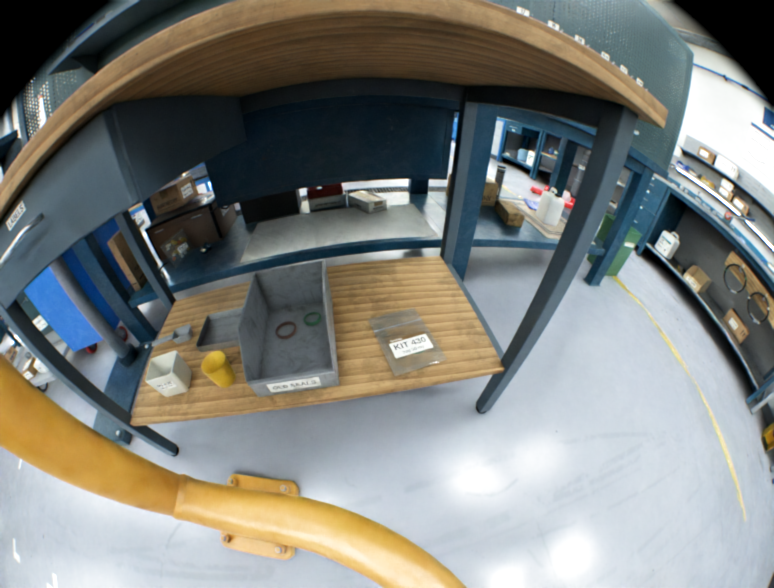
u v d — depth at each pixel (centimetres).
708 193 88.4
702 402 81.6
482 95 39.4
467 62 19.9
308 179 73.0
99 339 84.3
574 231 32.4
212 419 79.5
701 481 57.0
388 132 64.4
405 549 29.1
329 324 55.9
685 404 81.9
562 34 6.9
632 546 50.8
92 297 70.8
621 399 85.6
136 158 13.4
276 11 5.5
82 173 9.2
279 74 24.0
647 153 56.6
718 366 98.1
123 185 13.4
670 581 36.6
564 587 48.1
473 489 69.1
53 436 10.4
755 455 51.3
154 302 120.2
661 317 122.6
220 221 100.9
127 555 44.5
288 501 32.4
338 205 121.8
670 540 47.1
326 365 62.7
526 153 302.5
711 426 72.1
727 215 66.5
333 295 78.6
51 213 9.2
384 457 75.0
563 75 13.7
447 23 8.5
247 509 30.3
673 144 46.8
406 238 98.7
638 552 48.8
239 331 50.6
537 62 12.7
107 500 54.0
